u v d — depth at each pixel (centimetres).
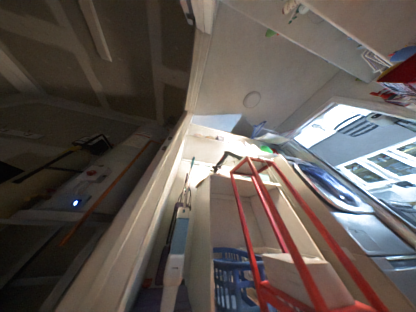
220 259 86.9
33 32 126.7
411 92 61.3
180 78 161.6
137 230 36.8
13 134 119.9
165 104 196.2
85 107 205.5
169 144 78.6
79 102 197.4
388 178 205.1
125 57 143.3
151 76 160.5
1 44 136.0
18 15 116.7
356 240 61.3
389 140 229.0
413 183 189.1
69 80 167.8
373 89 106.7
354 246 60.7
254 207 135.9
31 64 152.3
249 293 75.2
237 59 131.5
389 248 61.9
